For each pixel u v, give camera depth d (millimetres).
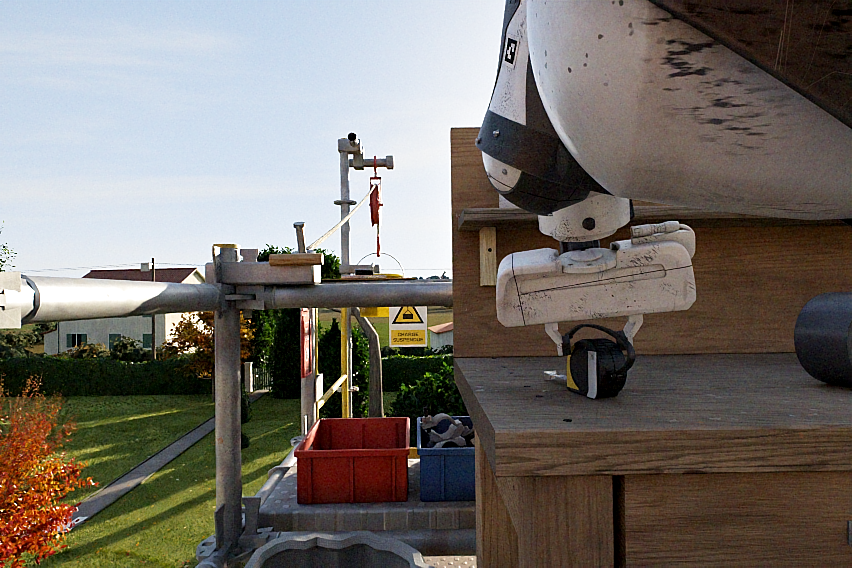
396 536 929
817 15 67
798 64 69
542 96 120
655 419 421
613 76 89
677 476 411
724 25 71
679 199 111
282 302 926
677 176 100
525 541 442
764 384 571
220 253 909
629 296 481
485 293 846
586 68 94
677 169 98
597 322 847
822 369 543
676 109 86
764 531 411
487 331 846
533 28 109
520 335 846
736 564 410
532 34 111
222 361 920
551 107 115
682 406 468
